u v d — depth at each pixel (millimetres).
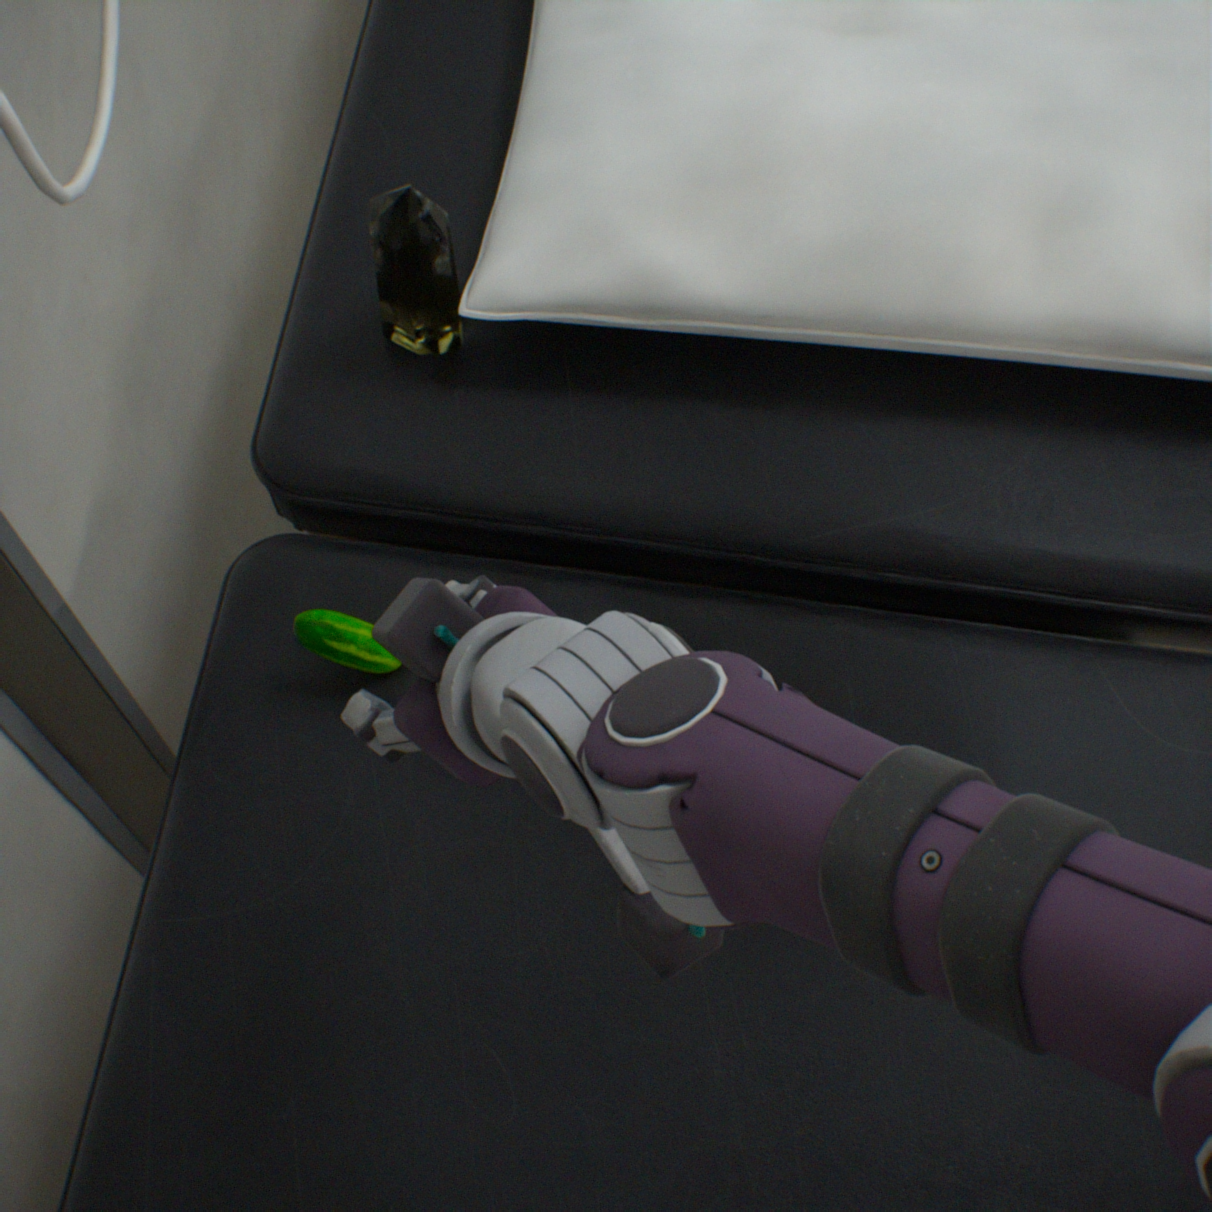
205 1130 649
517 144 770
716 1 766
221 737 718
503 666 418
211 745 716
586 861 695
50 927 883
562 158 748
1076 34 751
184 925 683
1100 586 745
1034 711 726
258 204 1088
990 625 758
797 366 783
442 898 688
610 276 732
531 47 808
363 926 682
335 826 700
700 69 745
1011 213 720
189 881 691
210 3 942
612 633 382
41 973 879
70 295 797
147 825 1015
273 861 694
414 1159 645
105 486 878
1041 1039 287
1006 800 296
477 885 690
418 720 465
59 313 787
